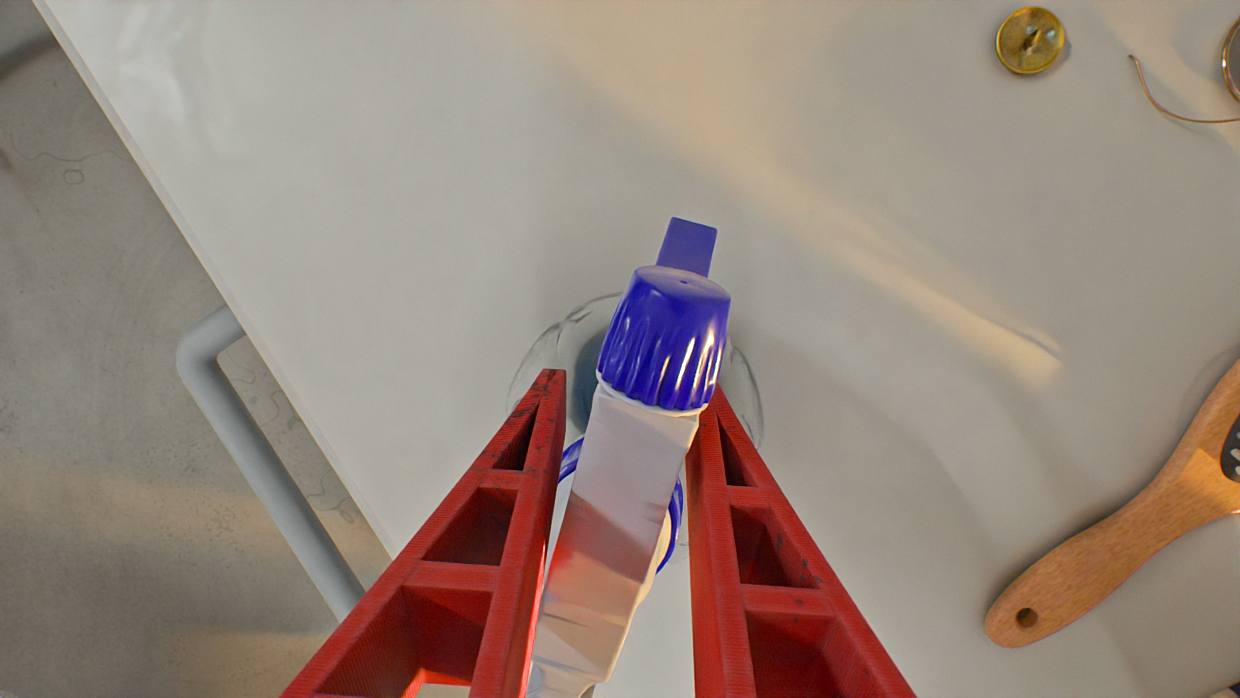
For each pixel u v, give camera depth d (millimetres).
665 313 78
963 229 273
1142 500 269
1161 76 261
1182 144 262
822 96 272
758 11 271
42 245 1228
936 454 283
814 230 278
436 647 79
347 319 299
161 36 293
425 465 303
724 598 73
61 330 1243
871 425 284
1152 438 275
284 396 1218
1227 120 251
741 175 278
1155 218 266
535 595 86
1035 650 288
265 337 304
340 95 289
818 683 77
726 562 77
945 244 274
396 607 72
